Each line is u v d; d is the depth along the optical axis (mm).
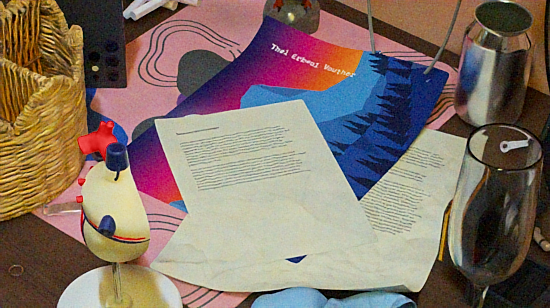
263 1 1414
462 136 1242
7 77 1115
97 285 1064
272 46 1337
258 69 1315
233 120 1248
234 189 1170
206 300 1065
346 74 1297
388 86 1270
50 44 1216
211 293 1071
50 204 1151
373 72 1285
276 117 1253
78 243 1115
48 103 1087
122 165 928
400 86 1264
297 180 1181
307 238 1122
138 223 937
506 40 1180
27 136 1088
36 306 1056
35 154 1105
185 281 1073
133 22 1378
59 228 1127
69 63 1204
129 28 1370
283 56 1329
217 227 1130
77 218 1137
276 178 1183
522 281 1065
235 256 1103
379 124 1245
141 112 1257
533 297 1050
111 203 935
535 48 1284
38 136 1099
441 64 1331
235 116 1253
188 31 1366
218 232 1126
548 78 1212
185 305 1061
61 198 1157
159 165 1195
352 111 1261
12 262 1095
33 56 1220
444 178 1192
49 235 1122
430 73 1261
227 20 1384
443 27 1348
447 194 1175
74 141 1149
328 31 1372
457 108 1250
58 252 1106
